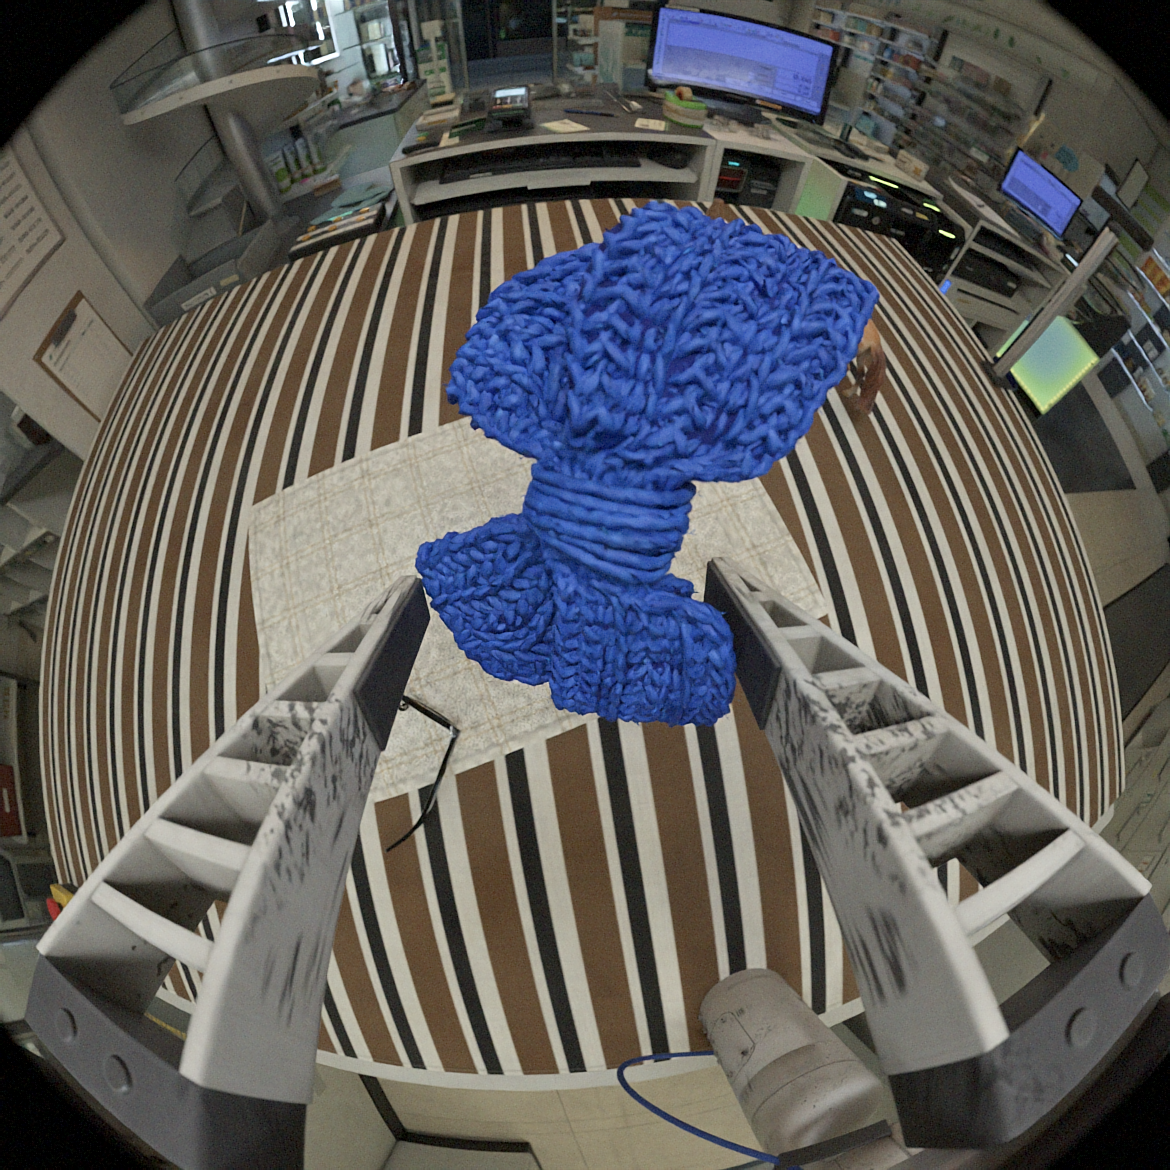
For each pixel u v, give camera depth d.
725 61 0.558
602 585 0.071
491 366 0.073
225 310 0.591
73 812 0.293
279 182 0.896
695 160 0.698
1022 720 0.384
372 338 0.534
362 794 0.058
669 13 0.448
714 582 0.093
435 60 2.375
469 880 0.339
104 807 0.309
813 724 0.053
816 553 0.443
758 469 0.061
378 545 0.431
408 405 0.492
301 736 0.056
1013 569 0.448
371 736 0.065
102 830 0.297
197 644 0.393
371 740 0.064
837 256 0.650
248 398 0.505
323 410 0.492
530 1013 0.295
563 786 0.370
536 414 0.074
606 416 0.058
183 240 0.634
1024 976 0.400
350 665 0.065
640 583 0.069
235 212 0.605
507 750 0.375
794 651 0.065
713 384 0.055
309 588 0.415
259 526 0.436
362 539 0.433
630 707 0.093
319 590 0.415
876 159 0.795
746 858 0.350
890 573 0.439
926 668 0.406
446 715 0.383
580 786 0.370
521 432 0.077
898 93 1.954
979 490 0.484
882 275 0.644
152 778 0.337
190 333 0.578
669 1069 0.272
